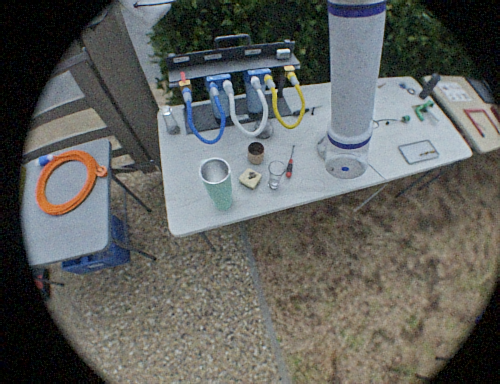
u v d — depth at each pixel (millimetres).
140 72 1018
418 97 1372
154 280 1436
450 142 1210
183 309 1374
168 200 917
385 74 1640
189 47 1098
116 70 916
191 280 1462
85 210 866
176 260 1509
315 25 1155
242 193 957
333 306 1449
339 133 711
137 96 1078
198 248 1564
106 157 988
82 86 922
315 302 1458
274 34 1198
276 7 1061
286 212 1731
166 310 1363
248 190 965
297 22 1165
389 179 1057
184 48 1044
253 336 1339
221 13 1012
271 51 944
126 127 1243
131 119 1190
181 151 1030
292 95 1258
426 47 1390
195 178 972
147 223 1608
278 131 1128
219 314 1385
